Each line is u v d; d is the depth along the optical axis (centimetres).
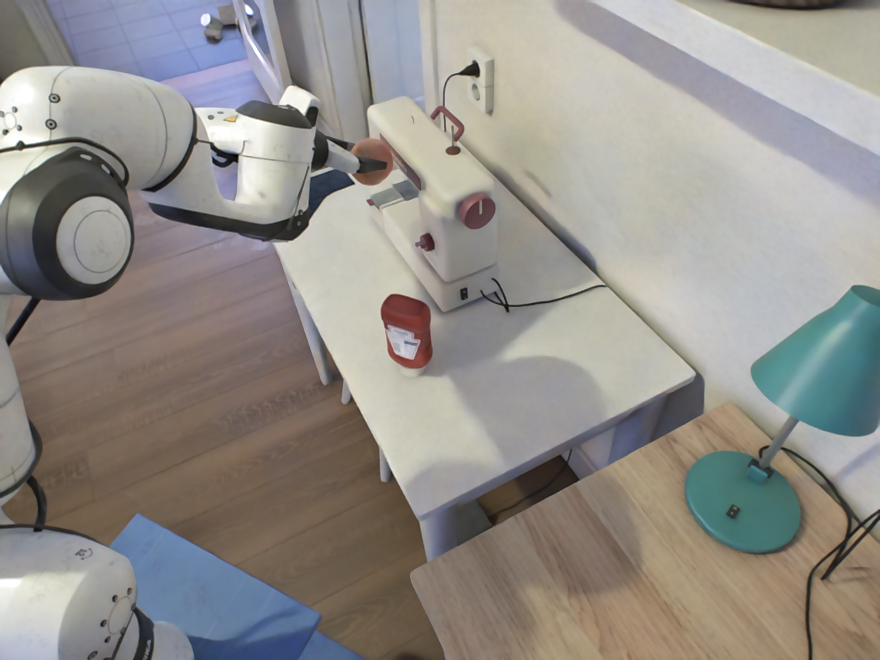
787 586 85.9
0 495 50.2
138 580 90.5
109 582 54.4
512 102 137.2
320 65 267.0
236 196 85.2
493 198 109.0
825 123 51.4
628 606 85.1
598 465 166.9
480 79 141.2
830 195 77.9
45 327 230.0
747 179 88.2
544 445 103.3
